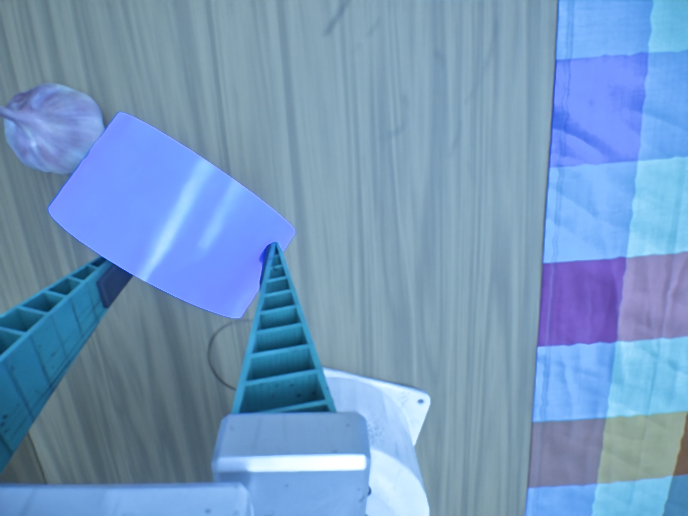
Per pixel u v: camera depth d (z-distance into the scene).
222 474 0.068
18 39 0.252
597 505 0.343
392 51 0.250
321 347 0.307
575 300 0.292
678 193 0.270
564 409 0.317
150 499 0.057
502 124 0.261
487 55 0.250
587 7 0.240
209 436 0.332
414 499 0.251
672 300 0.291
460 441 0.328
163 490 0.058
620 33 0.244
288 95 0.259
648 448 0.325
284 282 0.138
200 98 0.260
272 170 0.272
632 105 0.255
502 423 0.323
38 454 0.341
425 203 0.276
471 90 0.256
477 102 0.258
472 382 0.313
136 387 0.320
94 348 0.311
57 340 0.116
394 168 0.270
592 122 0.258
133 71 0.256
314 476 0.069
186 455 0.337
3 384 0.095
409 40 0.249
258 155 0.269
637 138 0.260
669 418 0.318
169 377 0.317
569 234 0.278
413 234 0.282
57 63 0.256
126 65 0.256
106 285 0.141
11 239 0.289
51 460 0.342
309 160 0.269
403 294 0.294
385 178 0.272
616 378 0.308
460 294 0.293
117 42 0.252
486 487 0.341
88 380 0.319
